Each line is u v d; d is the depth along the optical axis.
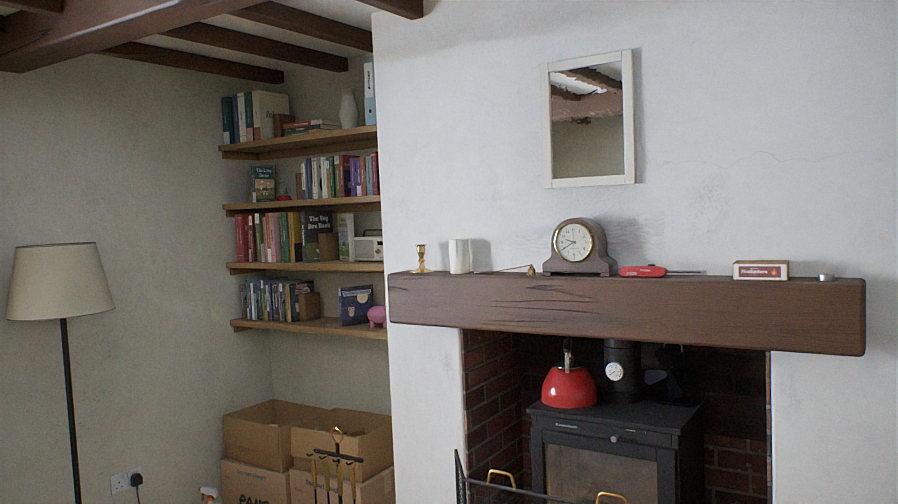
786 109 1.792
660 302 1.891
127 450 2.998
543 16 2.145
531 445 2.299
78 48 2.276
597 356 2.605
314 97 3.375
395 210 2.529
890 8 1.651
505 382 2.689
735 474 2.361
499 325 2.181
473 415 2.477
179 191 3.221
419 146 2.446
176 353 3.207
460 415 2.444
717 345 1.819
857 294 1.630
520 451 2.800
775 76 1.800
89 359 2.854
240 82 3.529
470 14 2.288
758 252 1.858
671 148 1.962
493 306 2.187
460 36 2.316
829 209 1.757
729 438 2.362
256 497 3.231
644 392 2.432
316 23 2.506
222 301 3.431
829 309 1.665
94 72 2.874
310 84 3.383
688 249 1.959
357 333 2.999
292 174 3.502
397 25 2.456
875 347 1.726
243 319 3.467
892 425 1.719
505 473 1.951
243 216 3.414
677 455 2.055
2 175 2.572
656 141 1.984
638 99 2.003
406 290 2.375
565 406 2.277
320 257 3.231
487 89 2.276
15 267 2.410
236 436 3.290
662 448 2.057
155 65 3.115
